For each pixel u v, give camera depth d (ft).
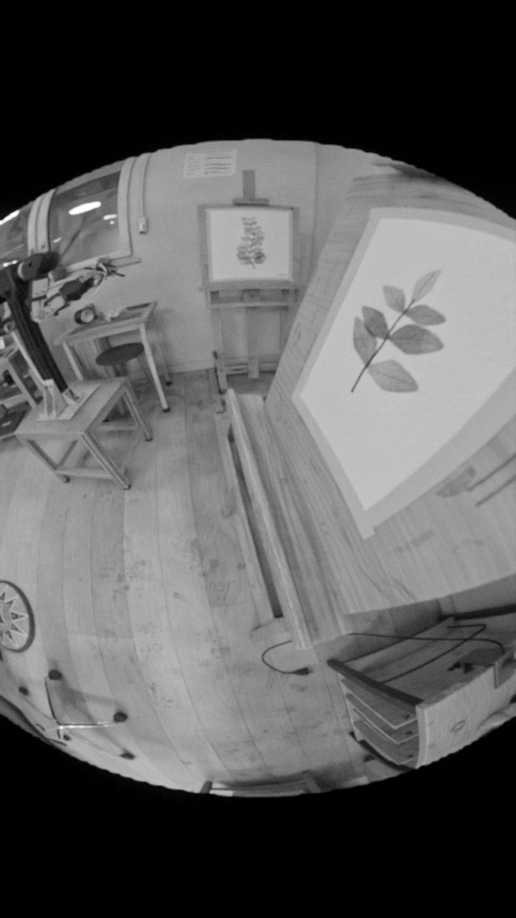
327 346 0.841
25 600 2.396
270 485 1.166
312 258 3.867
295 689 2.039
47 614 2.379
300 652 2.397
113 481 3.953
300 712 1.781
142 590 2.857
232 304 3.558
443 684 1.030
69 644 2.148
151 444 4.495
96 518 3.497
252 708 1.840
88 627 2.393
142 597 2.794
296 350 1.074
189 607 2.762
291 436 1.194
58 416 2.748
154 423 4.862
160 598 2.810
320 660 2.310
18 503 3.537
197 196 2.078
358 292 0.619
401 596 0.558
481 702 0.332
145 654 2.270
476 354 0.344
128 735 1.208
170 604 2.768
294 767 0.924
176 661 2.255
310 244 3.548
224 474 4.145
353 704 1.455
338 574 0.853
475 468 0.393
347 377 0.762
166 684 2.007
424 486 0.519
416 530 0.541
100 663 2.058
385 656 2.004
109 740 0.990
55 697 1.375
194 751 1.176
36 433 2.623
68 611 2.490
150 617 2.625
